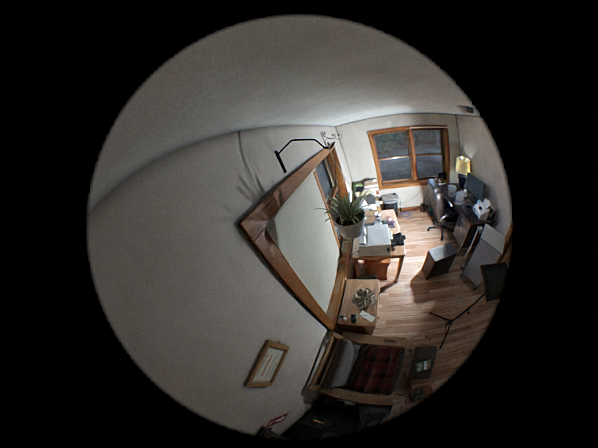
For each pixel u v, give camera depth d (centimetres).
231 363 26.8
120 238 11.2
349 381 75.4
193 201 27.9
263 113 34.2
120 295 8.6
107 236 8.2
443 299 111.8
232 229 38.2
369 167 270.7
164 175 20.5
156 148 14.5
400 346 75.4
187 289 23.9
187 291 23.8
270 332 45.1
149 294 15.2
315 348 78.0
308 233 99.0
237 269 38.1
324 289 118.8
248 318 38.0
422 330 101.4
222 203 35.6
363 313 111.3
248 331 36.6
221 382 20.4
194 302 24.6
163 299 17.9
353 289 138.2
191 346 19.3
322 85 24.8
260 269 46.4
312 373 70.7
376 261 178.7
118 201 10.7
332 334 90.3
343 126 233.1
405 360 83.1
